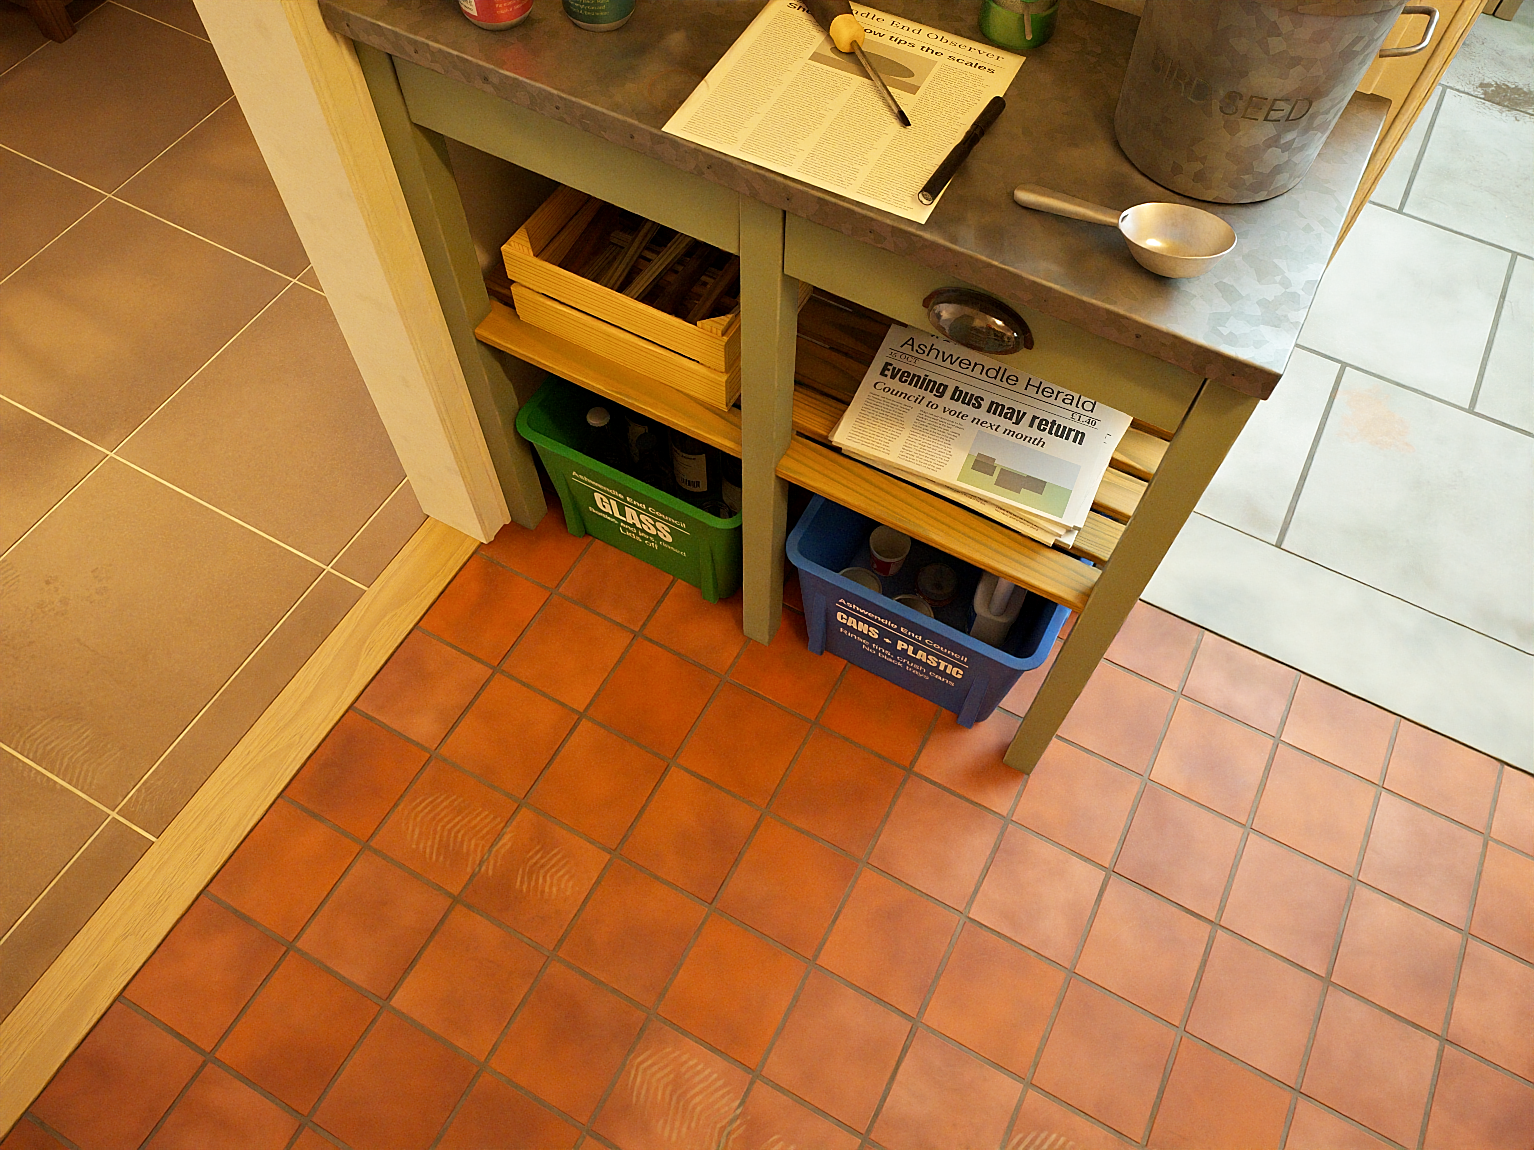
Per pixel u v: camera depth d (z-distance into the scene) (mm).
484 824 1560
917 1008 1454
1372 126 979
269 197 2168
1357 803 1612
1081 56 1017
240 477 1839
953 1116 1391
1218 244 855
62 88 2311
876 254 969
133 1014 1423
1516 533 1858
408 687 1661
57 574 1739
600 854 1543
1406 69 977
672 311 1377
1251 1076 1425
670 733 1636
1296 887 1548
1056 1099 1406
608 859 1540
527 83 980
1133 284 875
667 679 1679
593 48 1002
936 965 1482
